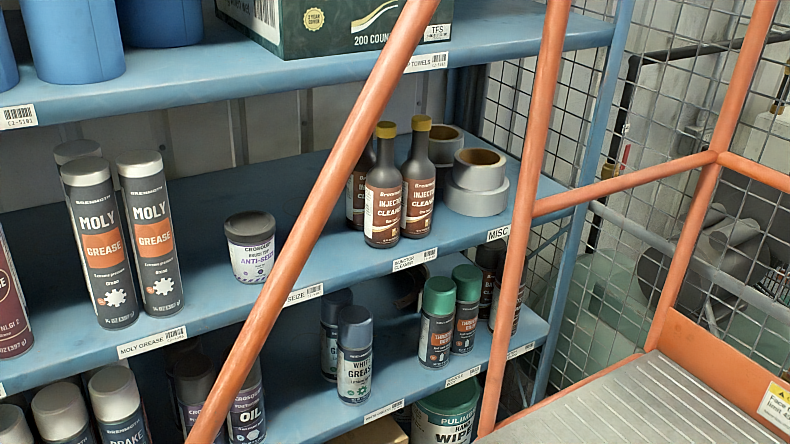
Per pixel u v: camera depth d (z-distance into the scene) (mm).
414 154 1025
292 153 1383
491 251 1345
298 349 1329
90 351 813
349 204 1085
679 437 917
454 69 1502
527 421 929
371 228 1039
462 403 1422
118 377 917
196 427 611
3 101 637
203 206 1154
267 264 947
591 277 1848
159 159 778
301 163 1333
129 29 819
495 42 946
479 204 1157
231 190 1213
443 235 1107
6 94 654
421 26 528
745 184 1653
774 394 917
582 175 1254
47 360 795
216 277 965
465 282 1240
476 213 1166
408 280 1565
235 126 1290
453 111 1561
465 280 1240
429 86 1503
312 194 561
